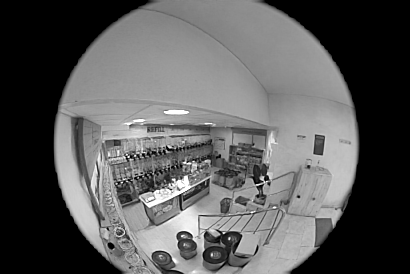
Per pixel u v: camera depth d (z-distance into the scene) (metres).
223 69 0.873
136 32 0.277
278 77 1.300
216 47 0.769
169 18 0.366
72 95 0.147
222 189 5.014
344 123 0.845
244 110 1.233
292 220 1.339
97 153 1.387
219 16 0.405
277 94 2.047
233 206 3.043
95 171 1.316
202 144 6.506
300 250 0.526
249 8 0.239
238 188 5.064
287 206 1.836
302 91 1.449
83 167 0.520
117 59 0.283
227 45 0.830
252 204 2.642
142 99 0.448
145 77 0.430
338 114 0.968
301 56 0.569
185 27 0.490
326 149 1.331
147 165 4.179
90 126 0.848
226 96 0.940
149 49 0.389
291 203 1.602
